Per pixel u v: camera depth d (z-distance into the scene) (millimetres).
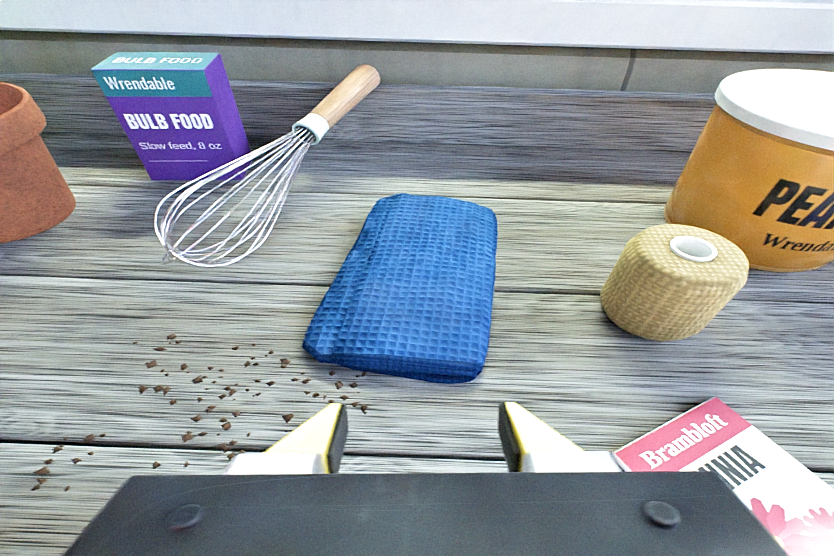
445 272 324
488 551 84
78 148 493
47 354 285
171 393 265
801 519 215
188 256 359
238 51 505
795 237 327
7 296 322
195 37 502
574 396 269
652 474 103
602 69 506
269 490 99
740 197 329
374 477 103
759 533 88
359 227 393
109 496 221
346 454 246
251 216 402
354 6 441
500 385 274
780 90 331
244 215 403
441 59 504
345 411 155
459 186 448
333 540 87
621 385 276
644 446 241
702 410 258
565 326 311
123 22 459
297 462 120
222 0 441
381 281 317
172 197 423
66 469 231
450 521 91
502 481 101
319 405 261
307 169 468
